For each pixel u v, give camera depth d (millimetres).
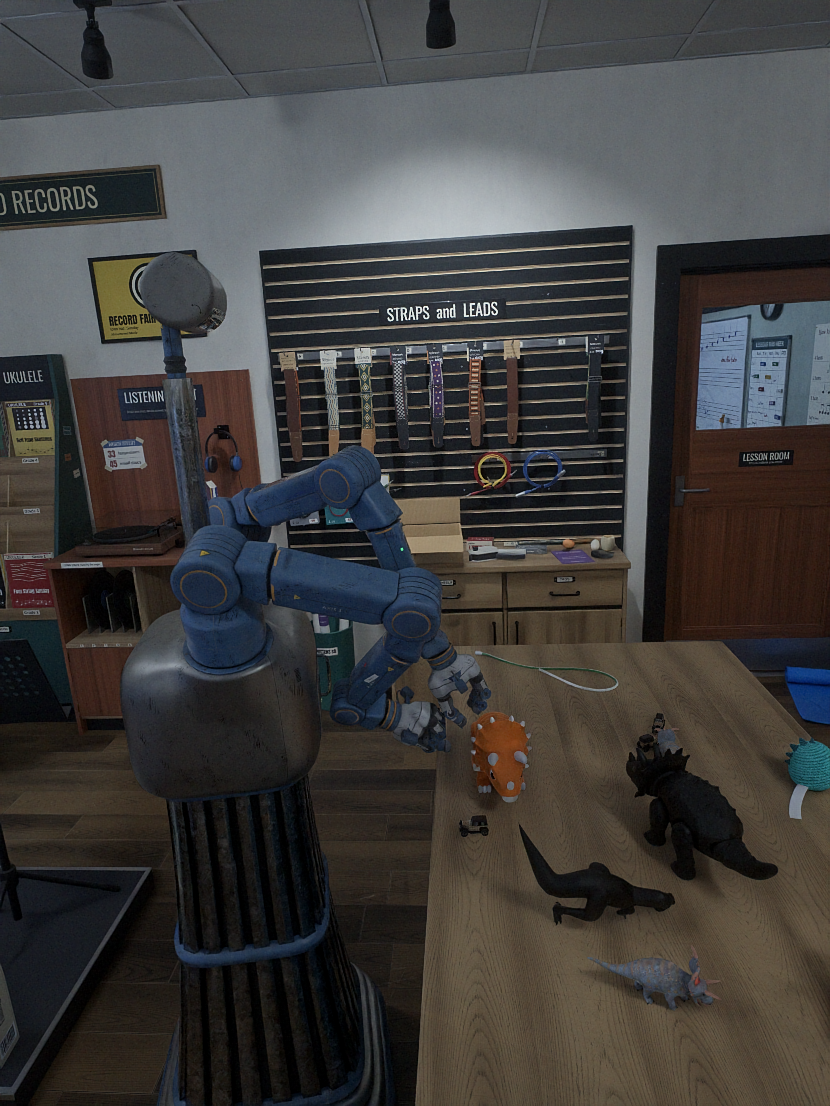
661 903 1083
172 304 1123
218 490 3659
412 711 1379
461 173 3202
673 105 3071
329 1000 1461
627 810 1379
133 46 2639
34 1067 1760
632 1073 876
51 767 3248
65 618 3407
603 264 3242
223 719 1223
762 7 2599
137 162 3290
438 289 3336
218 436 3579
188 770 1243
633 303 3294
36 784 3117
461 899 1174
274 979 1437
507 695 1877
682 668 1981
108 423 3607
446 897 1180
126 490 3695
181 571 1101
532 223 3235
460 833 1339
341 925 2237
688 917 1112
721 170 3123
